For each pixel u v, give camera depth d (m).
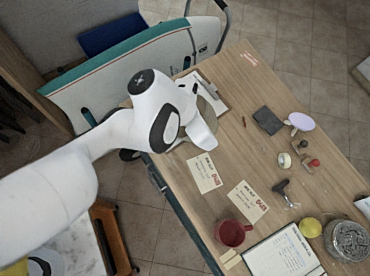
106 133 0.566
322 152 0.962
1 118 1.406
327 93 2.146
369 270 0.839
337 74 2.219
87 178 0.388
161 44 1.360
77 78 1.234
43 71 1.867
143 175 1.792
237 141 0.947
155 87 0.516
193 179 0.887
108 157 1.813
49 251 0.897
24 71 1.304
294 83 2.151
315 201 0.898
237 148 0.938
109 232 1.453
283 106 1.012
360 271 0.835
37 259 0.790
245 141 0.949
